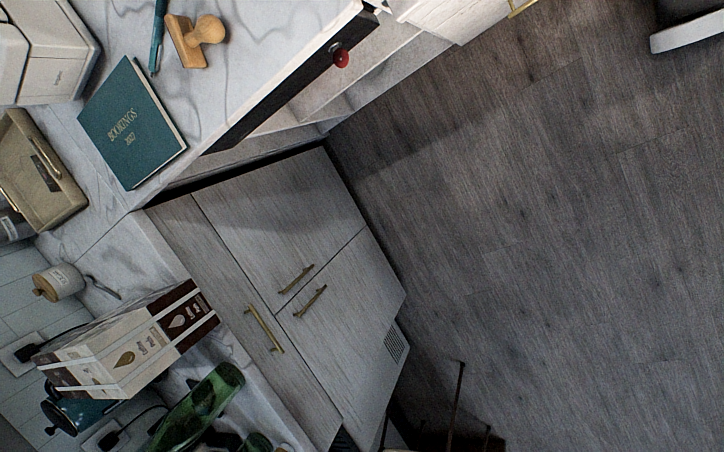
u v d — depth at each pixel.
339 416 0.959
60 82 0.505
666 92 0.938
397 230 1.488
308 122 0.960
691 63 0.894
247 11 0.387
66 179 0.681
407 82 1.201
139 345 0.570
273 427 0.824
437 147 1.259
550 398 1.551
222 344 0.746
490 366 1.611
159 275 0.726
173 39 0.408
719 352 1.176
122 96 0.504
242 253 0.874
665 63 0.914
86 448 0.870
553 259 1.267
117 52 0.495
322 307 1.050
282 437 0.828
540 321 1.401
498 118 1.134
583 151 1.078
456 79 1.134
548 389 1.534
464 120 1.180
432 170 1.305
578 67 0.991
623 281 1.201
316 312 1.021
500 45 1.044
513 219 1.262
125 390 0.537
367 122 1.326
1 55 0.414
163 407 1.044
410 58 1.073
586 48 0.966
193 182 0.871
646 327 1.238
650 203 1.066
